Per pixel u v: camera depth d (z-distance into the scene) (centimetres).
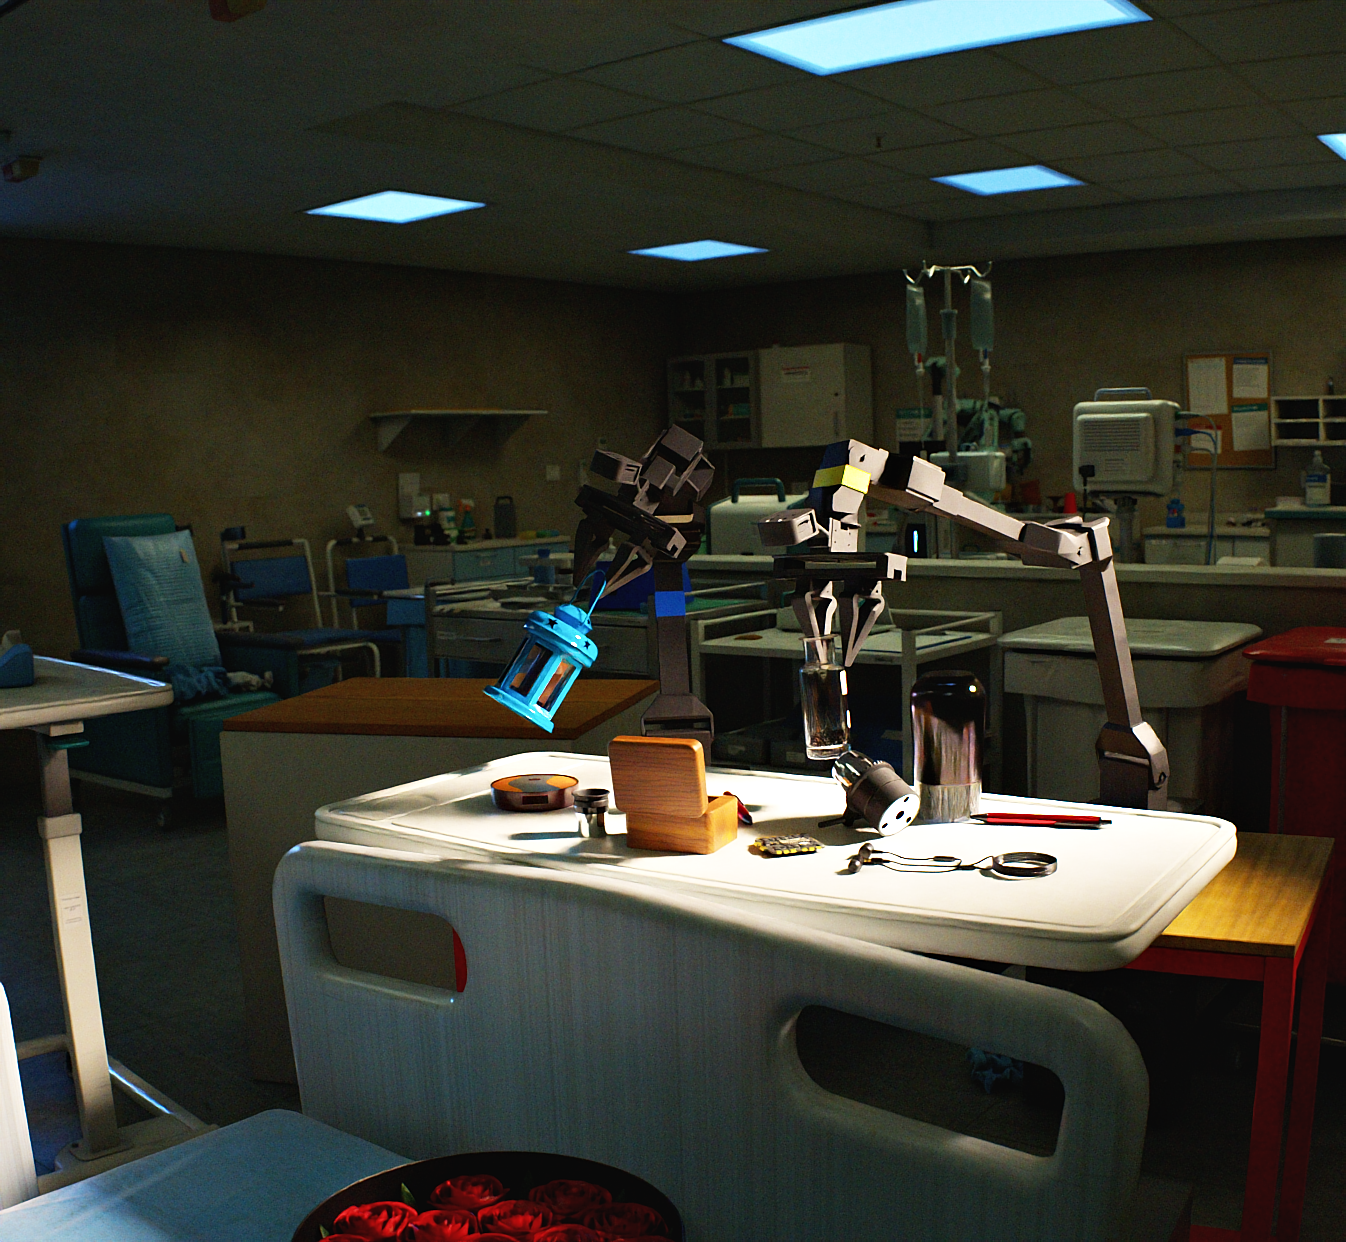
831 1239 109.9
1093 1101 95.1
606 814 143.9
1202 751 291.9
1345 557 336.2
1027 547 162.4
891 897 119.8
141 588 558.9
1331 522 471.8
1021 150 586.3
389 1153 134.2
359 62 378.6
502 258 766.4
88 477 631.9
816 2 387.6
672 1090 118.5
